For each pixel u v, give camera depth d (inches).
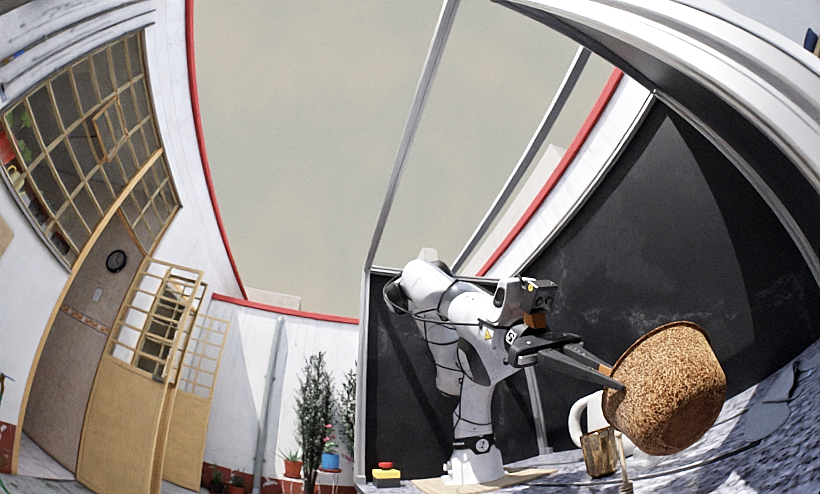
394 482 21.68
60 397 28.63
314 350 122.56
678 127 21.88
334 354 123.77
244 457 76.63
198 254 107.58
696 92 8.88
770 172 6.61
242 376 102.84
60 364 34.90
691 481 3.49
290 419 95.68
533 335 12.98
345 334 132.77
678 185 21.88
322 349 124.02
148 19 45.98
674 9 2.83
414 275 27.41
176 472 53.58
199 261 108.98
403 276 29.36
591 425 17.00
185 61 70.60
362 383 33.97
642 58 12.38
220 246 132.97
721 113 7.81
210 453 72.21
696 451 5.75
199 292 109.85
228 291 149.53
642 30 3.76
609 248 31.45
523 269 49.61
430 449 29.26
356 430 28.81
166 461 54.87
